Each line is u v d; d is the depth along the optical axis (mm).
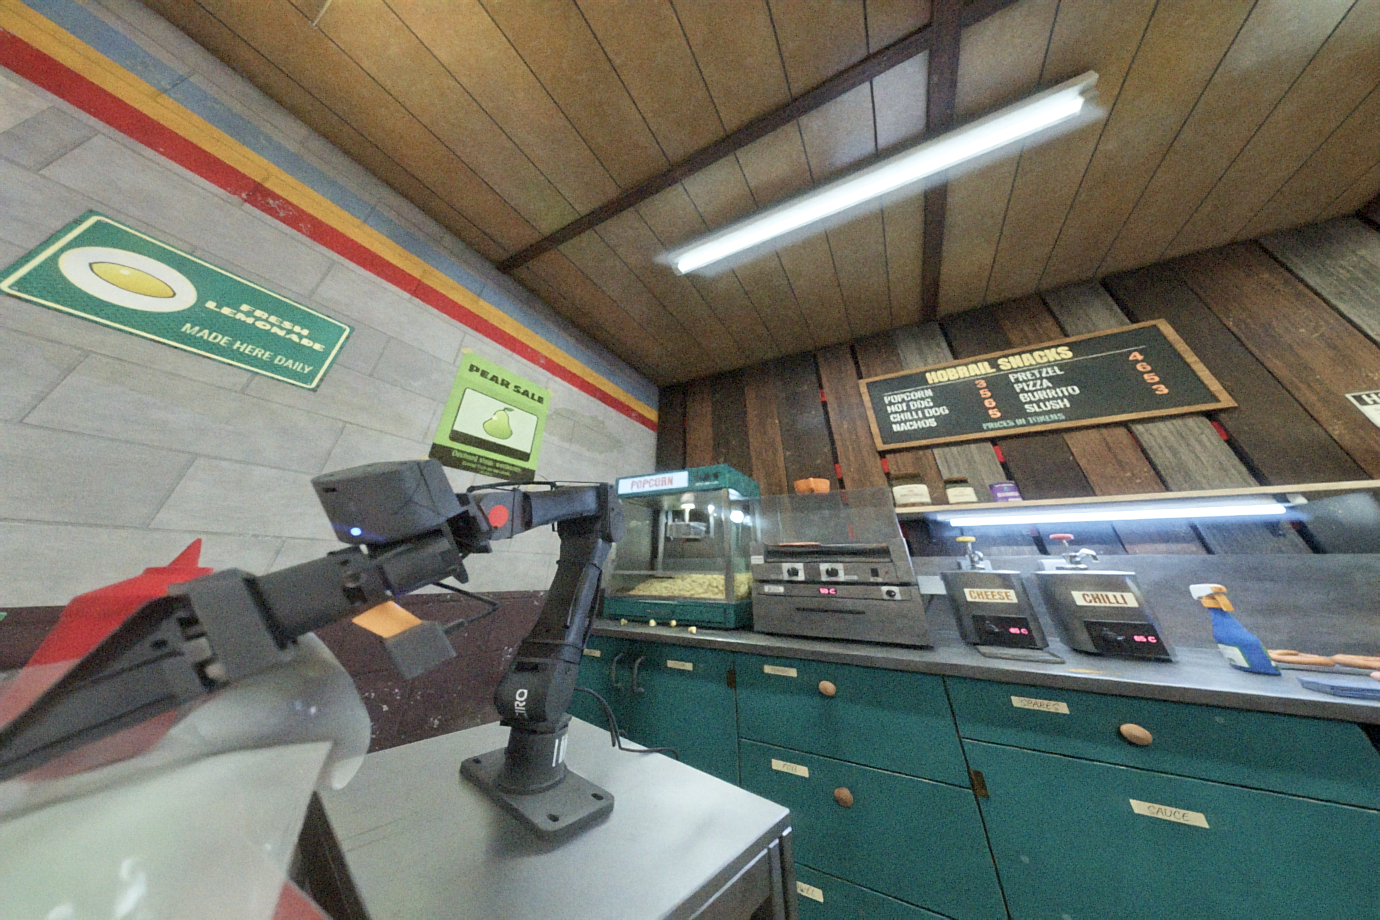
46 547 635
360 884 270
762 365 2335
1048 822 709
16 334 656
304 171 1096
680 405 2519
